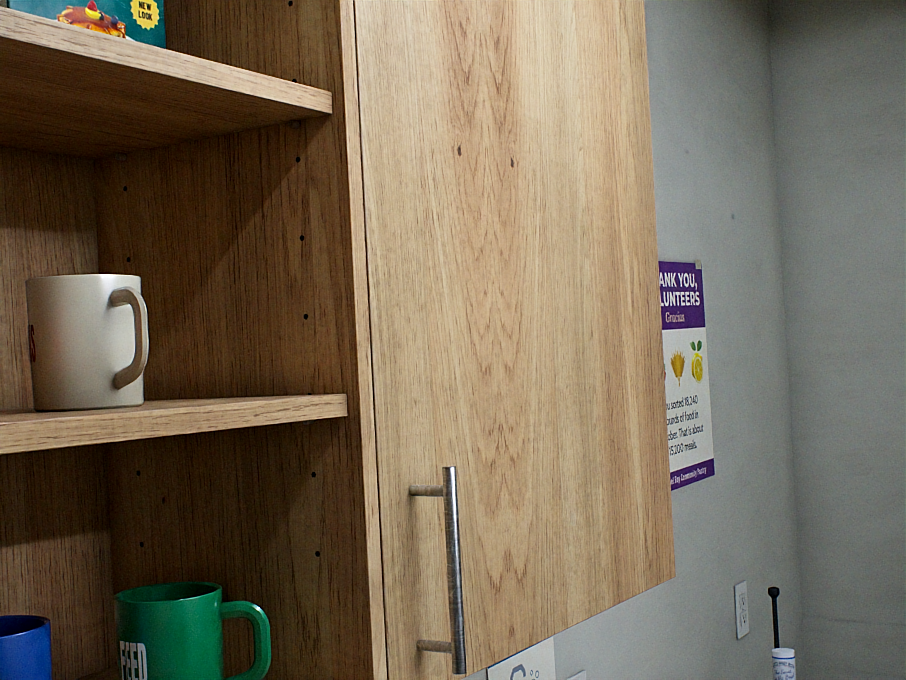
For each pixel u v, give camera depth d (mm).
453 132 1098
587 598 1276
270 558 1007
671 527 1480
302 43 983
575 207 1303
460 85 1113
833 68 2944
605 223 1366
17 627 869
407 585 997
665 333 2334
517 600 1150
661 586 2261
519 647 1149
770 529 2822
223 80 860
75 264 1090
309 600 985
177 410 804
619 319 1384
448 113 1093
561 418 1248
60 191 1080
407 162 1032
